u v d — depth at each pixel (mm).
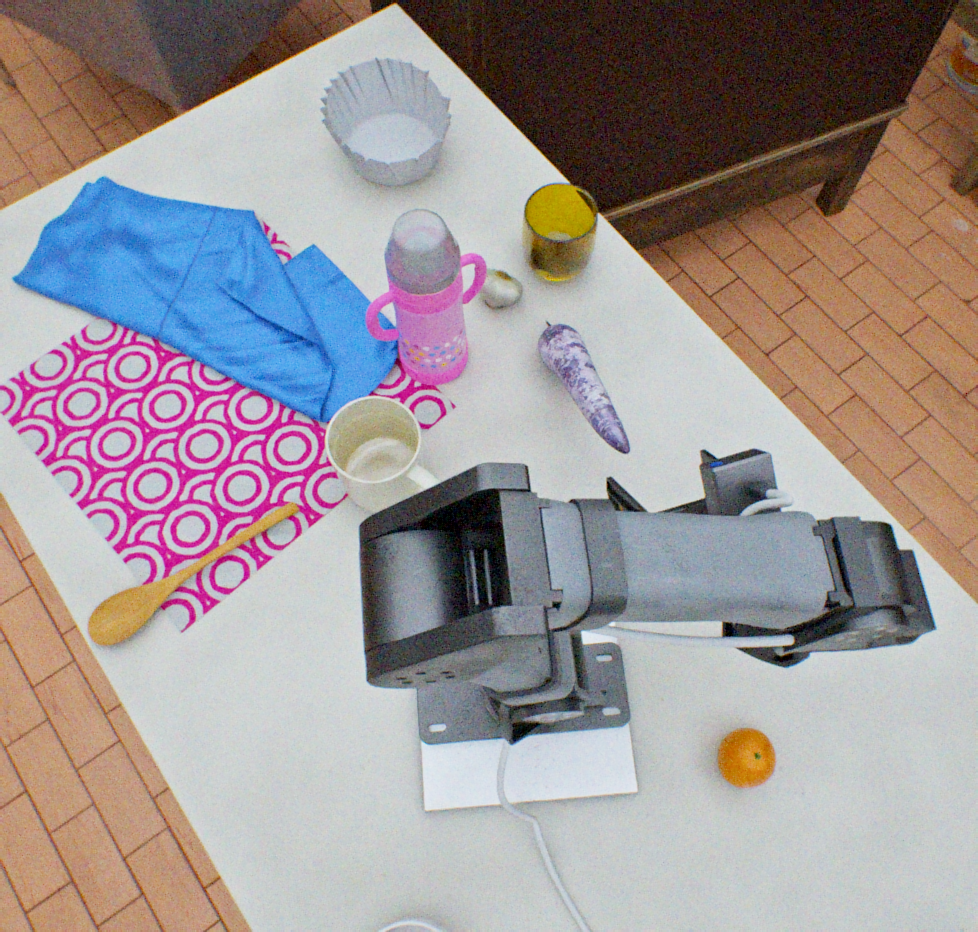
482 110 1114
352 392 964
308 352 980
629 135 1446
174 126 1108
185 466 935
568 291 1013
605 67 1291
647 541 466
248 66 2157
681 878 784
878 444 1769
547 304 1007
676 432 946
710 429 947
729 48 1363
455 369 953
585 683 712
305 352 980
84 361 983
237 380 963
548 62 1238
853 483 923
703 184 1644
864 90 1604
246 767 822
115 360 983
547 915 774
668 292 1011
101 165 1086
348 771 820
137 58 1638
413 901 779
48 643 1634
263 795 813
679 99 1419
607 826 801
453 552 483
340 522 911
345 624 872
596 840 797
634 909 775
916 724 832
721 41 1342
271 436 947
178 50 1606
